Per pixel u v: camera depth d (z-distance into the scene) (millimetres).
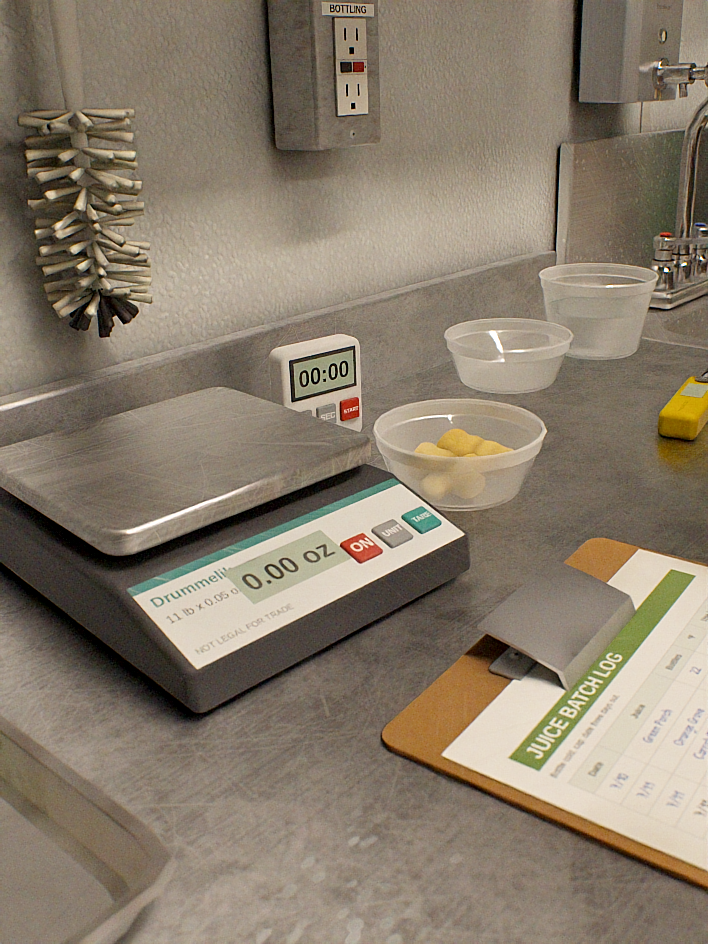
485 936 306
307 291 798
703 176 1265
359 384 725
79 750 400
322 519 507
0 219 585
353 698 429
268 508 512
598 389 828
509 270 961
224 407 604
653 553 537
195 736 407
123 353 677
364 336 821
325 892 326
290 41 683
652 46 981
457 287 903
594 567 527
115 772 387
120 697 435
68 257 590
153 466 515
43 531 495
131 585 442
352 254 828
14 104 573
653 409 776
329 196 790
